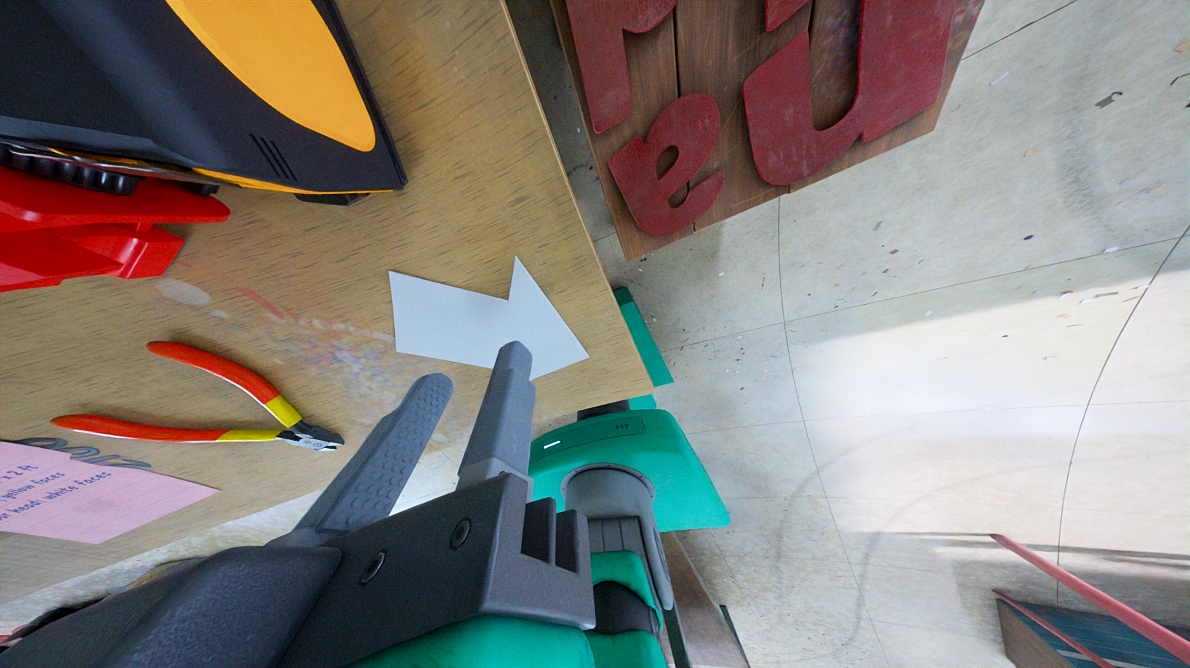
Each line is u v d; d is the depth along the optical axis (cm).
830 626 211.8
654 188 44.6
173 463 25.5
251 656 5.9
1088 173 80.6
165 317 18.6
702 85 40.2
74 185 11.7
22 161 11.0
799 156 42.8
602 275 15.7
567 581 7.1
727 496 159.6
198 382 21.2
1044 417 116.1
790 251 88.1
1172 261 90.1
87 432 22.2
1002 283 92.9
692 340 106.9
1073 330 99.6
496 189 13.6
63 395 21.7
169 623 5.4
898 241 86.9
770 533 172.2
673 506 54.3
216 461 25.6
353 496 10.8
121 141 7.4
